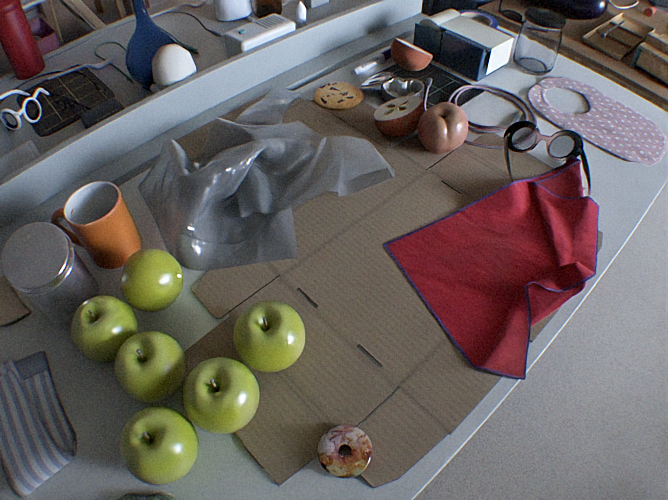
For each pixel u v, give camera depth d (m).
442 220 0.655
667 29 0.959
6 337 0.545
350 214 0.665
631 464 1.108
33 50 0.923
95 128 0.698
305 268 0.608
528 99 0.847
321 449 0.459
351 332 0.550
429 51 0.925
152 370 0.453
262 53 0.840
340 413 0.490
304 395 0.504
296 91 0.863
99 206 0.610
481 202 0.665
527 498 1.077
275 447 0.468
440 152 0.723
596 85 0.897
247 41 0.825
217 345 0.540
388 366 0.523
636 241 1.588
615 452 1.133
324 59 0.937
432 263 0.609
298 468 0.455
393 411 0.491
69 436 0.466
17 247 0.487
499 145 0.751
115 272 0.610
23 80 0.952
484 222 0.652
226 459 0.462
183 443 0.415
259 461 0.459
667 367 1.278
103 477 0.445
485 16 1.030
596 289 1.463
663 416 1.184
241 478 0.450
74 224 0.536
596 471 1.106
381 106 0.775
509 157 0.741
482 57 0.839
